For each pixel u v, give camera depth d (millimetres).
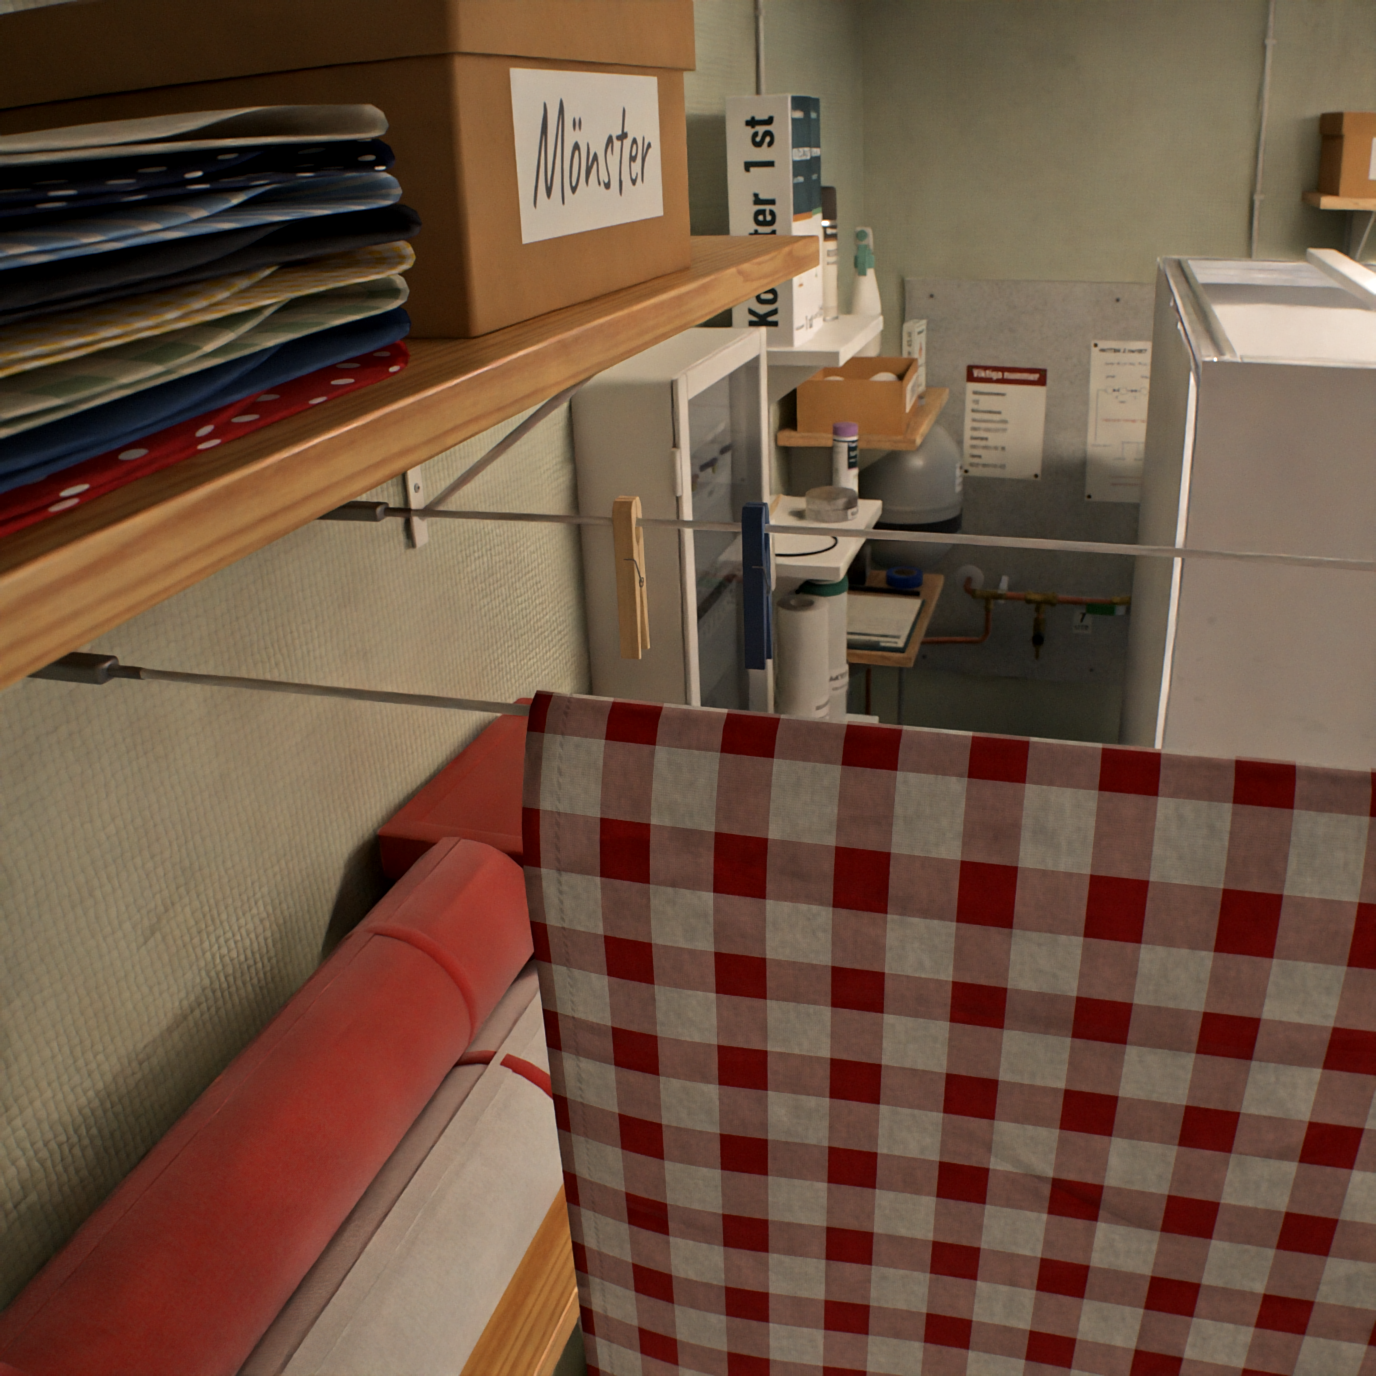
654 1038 412
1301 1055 351
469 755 929
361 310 369
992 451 2423
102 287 259
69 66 449
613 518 582
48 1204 586
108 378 265
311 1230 547
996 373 2363
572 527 1151
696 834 382
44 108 465
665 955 398
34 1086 575
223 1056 717
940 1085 392
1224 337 1041
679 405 1093
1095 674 2538
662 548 1149
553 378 441
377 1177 626
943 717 2690
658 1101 422
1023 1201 402
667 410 1097
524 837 398
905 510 2230
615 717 387
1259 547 983
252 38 422
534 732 394
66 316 282
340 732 814
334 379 375
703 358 1173
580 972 412
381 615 850
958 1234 415
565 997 419
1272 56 2029
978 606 2555
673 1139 426
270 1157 544
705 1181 430
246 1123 552
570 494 1140
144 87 443
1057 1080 379
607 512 1151
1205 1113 369
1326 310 1658
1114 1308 409
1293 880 334
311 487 309
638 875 390
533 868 400
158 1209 504
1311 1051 349
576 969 412
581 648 1196
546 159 479
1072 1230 401
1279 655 1009
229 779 707
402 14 402
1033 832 353
